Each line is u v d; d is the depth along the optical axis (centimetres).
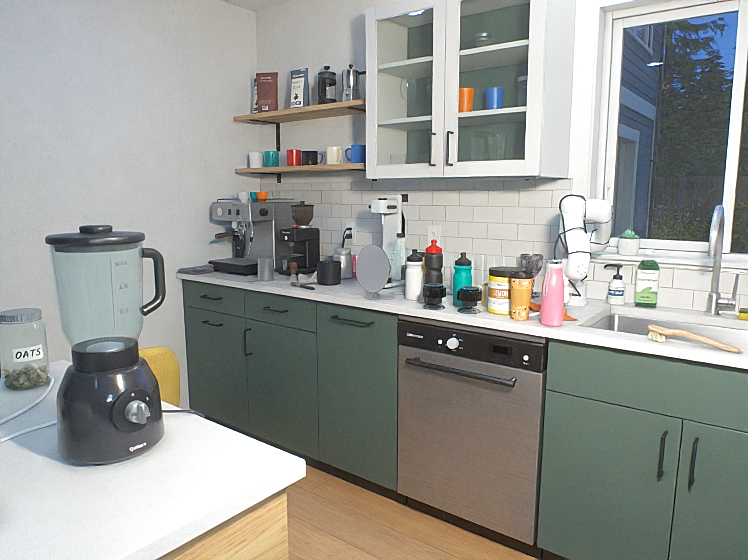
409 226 281.0
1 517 72.6
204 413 311.1
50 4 241.2
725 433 153.1
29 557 64.6
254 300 271.5
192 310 305.5
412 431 219.9
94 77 259.9
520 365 187.4
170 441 96.1
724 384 151.8
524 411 189.0
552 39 202.6
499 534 210.9
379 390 229.4
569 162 229.0
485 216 254.5
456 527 222.2
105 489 80.1
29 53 236.7
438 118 226.9
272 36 324.7
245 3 315.6
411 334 213.7
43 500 77.0
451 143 224.7
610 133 226.6
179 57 294.1
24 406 111.4
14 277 241.0
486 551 206.9
